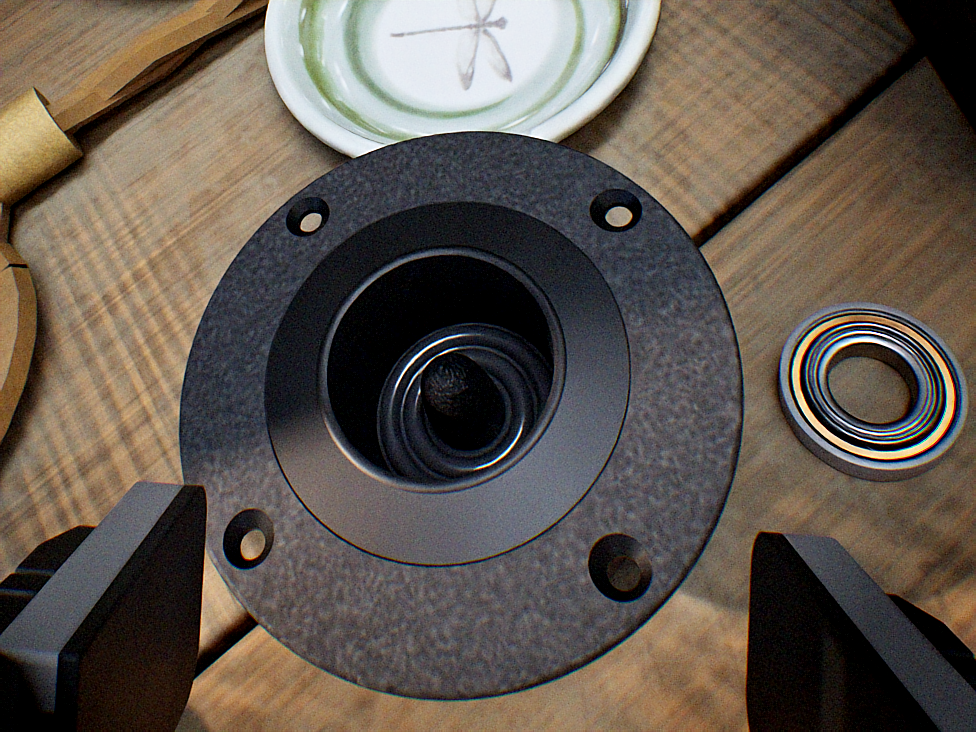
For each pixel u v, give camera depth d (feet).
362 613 0.494
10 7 1.050
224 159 0.858
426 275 0.603
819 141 0.749
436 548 0.500
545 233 0.585
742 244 0.692
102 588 0.265
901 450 0.574
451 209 0.611
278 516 0.532
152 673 0.294
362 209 0.630
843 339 0.615
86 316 0.801
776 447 0.612
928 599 0.547
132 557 0.284
